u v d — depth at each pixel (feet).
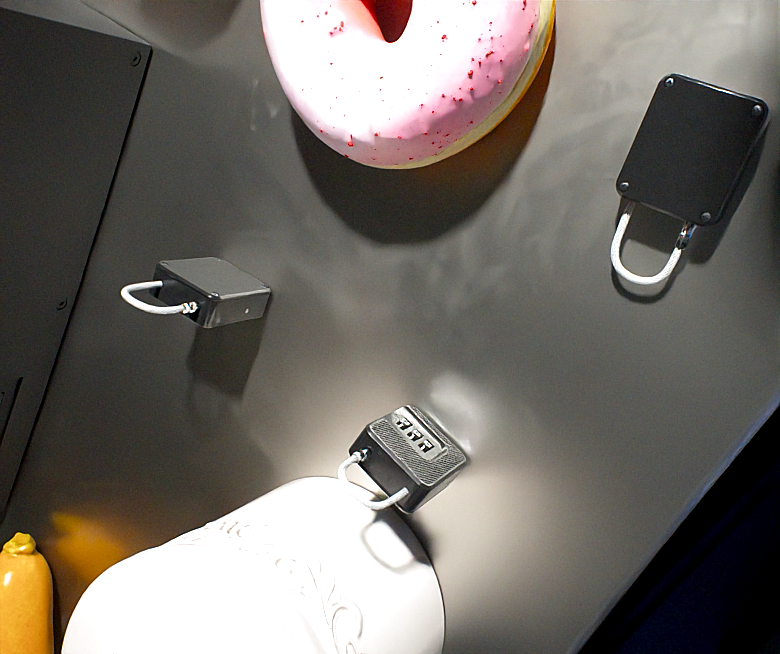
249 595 0.777
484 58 0.769
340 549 0.909
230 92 1.050
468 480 0.972
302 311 1.047
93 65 1.030
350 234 1.000
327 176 1.003
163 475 1.192
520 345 0.920
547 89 0.869
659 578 3.095
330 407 1.047
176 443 1.173
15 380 1.211
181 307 0.943
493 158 0.905
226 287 1.000
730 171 0.762
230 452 1.131
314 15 0.848
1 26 0.911
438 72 0.778
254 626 0.769
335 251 1.012
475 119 0.818
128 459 1.218
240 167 1.059
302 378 1.061
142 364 1.182
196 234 1.106
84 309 1.217
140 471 1.211
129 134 1.134
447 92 0.784
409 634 0.929
